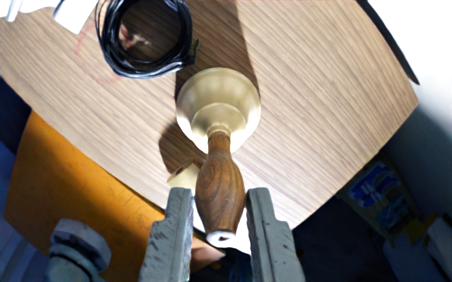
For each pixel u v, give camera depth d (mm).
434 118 263
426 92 238
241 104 203
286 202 294
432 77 197
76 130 239
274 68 224
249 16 202
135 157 258
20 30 179
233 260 1505
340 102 241
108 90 224
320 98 239
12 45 184
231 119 184
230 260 1504
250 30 208
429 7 118
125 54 210
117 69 176
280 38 212
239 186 115
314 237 1454
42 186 435
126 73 180
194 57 201
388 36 226
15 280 595
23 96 214
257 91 233
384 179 883
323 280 1744
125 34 201
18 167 411
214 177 115
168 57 211
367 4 207
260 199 109
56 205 460
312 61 222
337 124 252
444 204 491
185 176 252
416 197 991
